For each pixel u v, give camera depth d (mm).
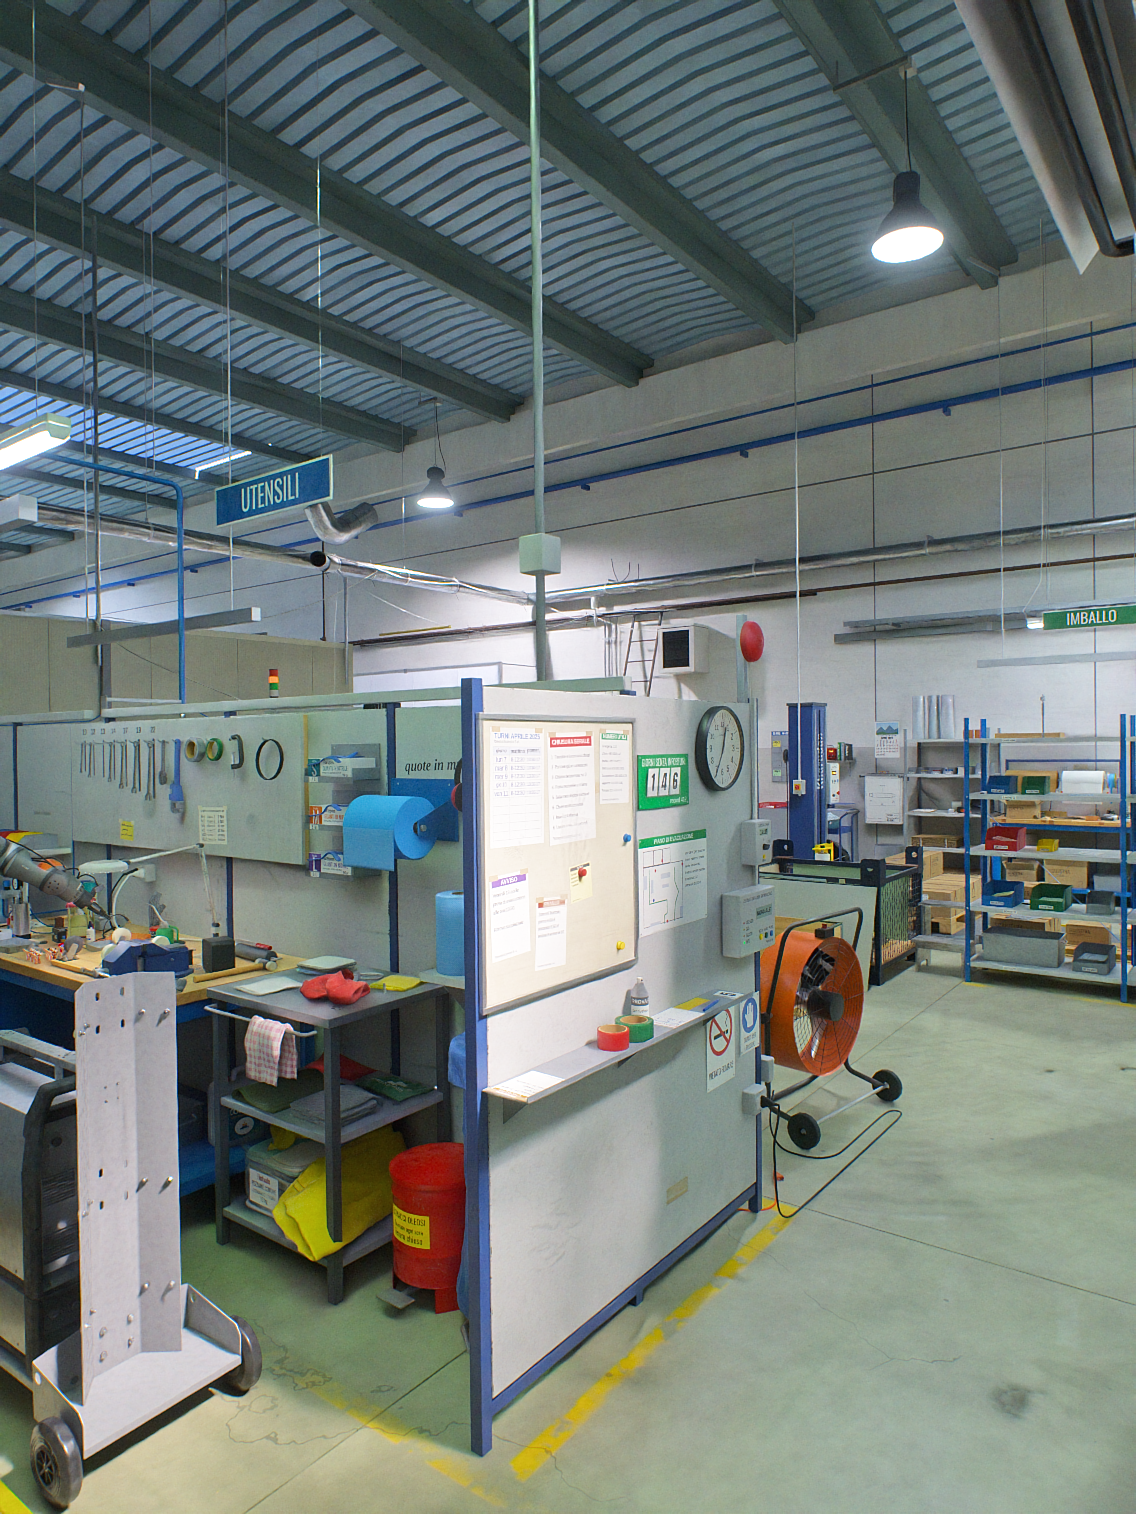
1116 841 10222
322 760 3602
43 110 8202
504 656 15397
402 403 15443
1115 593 10197
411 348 13135
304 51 7565
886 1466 2275
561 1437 2387
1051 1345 2723
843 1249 3263
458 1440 2380
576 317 12134
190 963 3658
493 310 11224
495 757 2356
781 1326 2834
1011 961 6788
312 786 3854
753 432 12715
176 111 7967
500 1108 2382
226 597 19998
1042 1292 2988
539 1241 2503
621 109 8245
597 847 2703
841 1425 2416
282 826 3900
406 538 16723
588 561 14371
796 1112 4486
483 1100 2329
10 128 8416
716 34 7408
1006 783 7036
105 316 12045
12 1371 2474
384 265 10951
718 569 12794
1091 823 9661
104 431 16467
